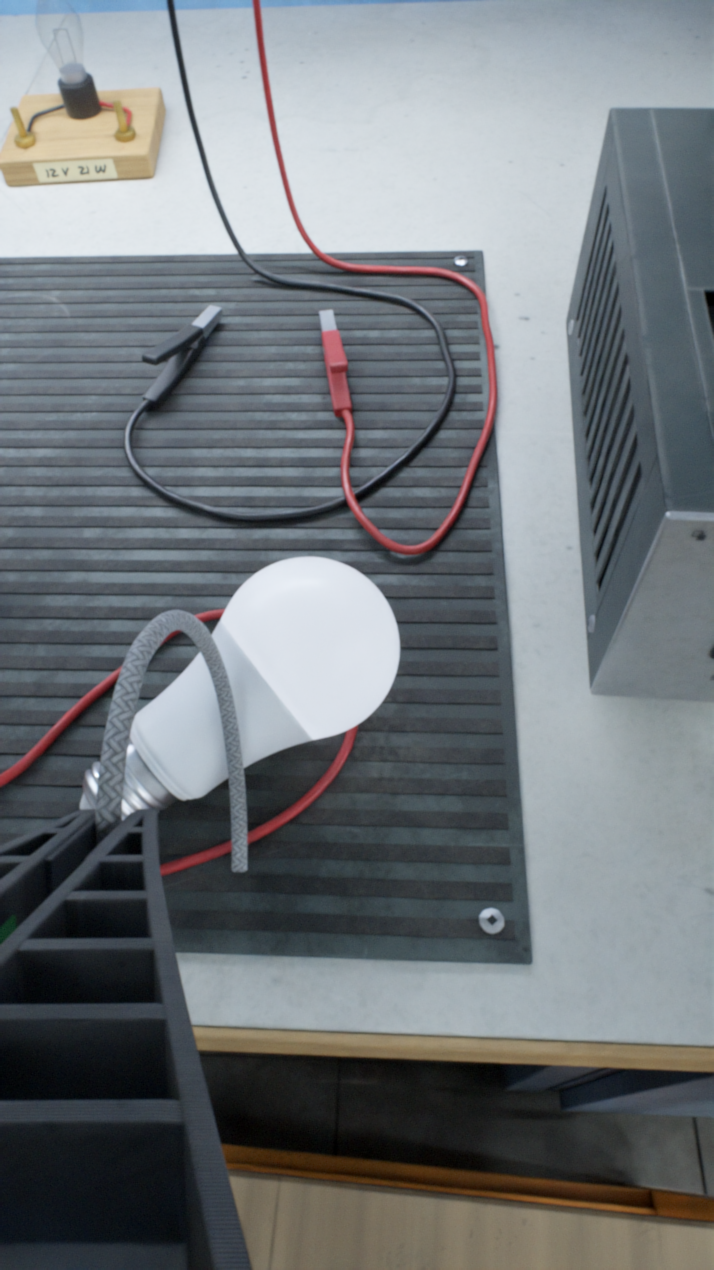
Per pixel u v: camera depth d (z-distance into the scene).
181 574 0.329
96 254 0.452
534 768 0.281
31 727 0.295
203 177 0.489
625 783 0.277
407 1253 0.250
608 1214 0.254
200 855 0.263
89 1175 0.066
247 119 0.524
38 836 0.145
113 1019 0.082
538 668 0.302
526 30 0.573
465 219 0.455
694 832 0.267
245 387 0.385
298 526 0.339
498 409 0.375
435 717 0.290
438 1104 0.939
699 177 0.282
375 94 0.534
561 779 0.279
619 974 0.245
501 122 0.509
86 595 0.325
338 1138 0.926
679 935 0.250
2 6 0.621
